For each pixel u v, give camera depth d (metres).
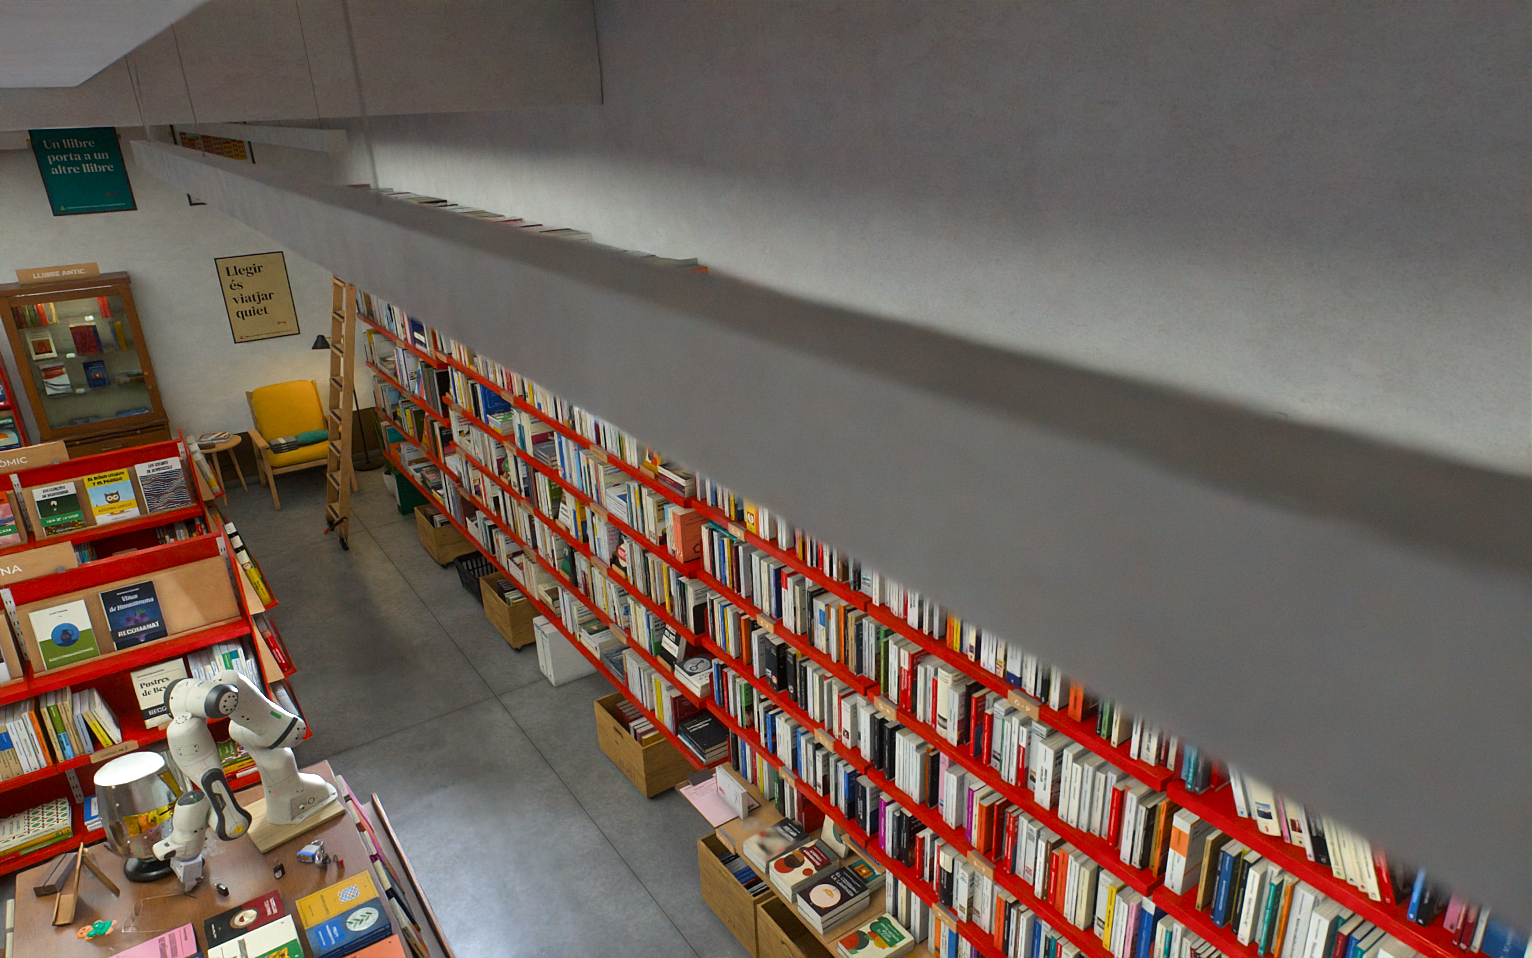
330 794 3.469
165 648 4.339
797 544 3.264
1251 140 1.933
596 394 0.487
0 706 4.204
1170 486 0.225
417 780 4.943
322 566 7.256
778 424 0.356
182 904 3.054
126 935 2.951
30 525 5.602
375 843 3.376
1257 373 2.039
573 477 4.734
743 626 3.724
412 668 5.915
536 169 4.879
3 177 7.344
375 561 7.303
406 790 4.875
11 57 1.358
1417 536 0.191
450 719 5.418
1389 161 1.742
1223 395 2.115
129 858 3.207
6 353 7.643
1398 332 1.796
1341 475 0.220
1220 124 1.977
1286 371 1.987
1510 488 0.211
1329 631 0.202
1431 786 0.192
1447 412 1.761
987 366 0.313
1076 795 2.450
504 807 4.733
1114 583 0.246
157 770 3.089
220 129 5.179
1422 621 0.186
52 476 5.605
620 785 4.854
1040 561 0.265
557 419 4.749
